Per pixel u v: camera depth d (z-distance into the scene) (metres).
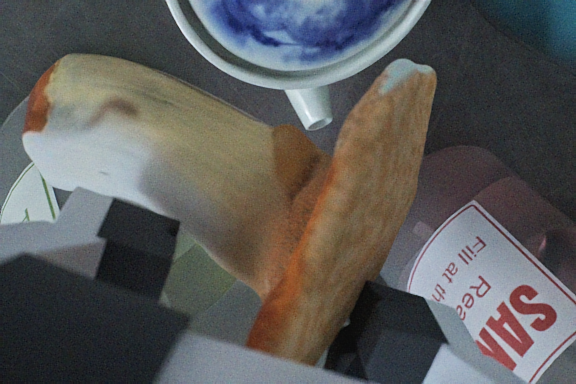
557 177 0.437
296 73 0.209
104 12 0.265
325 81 0.210
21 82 0.264
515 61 0.371
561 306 0.291
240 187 0.104
